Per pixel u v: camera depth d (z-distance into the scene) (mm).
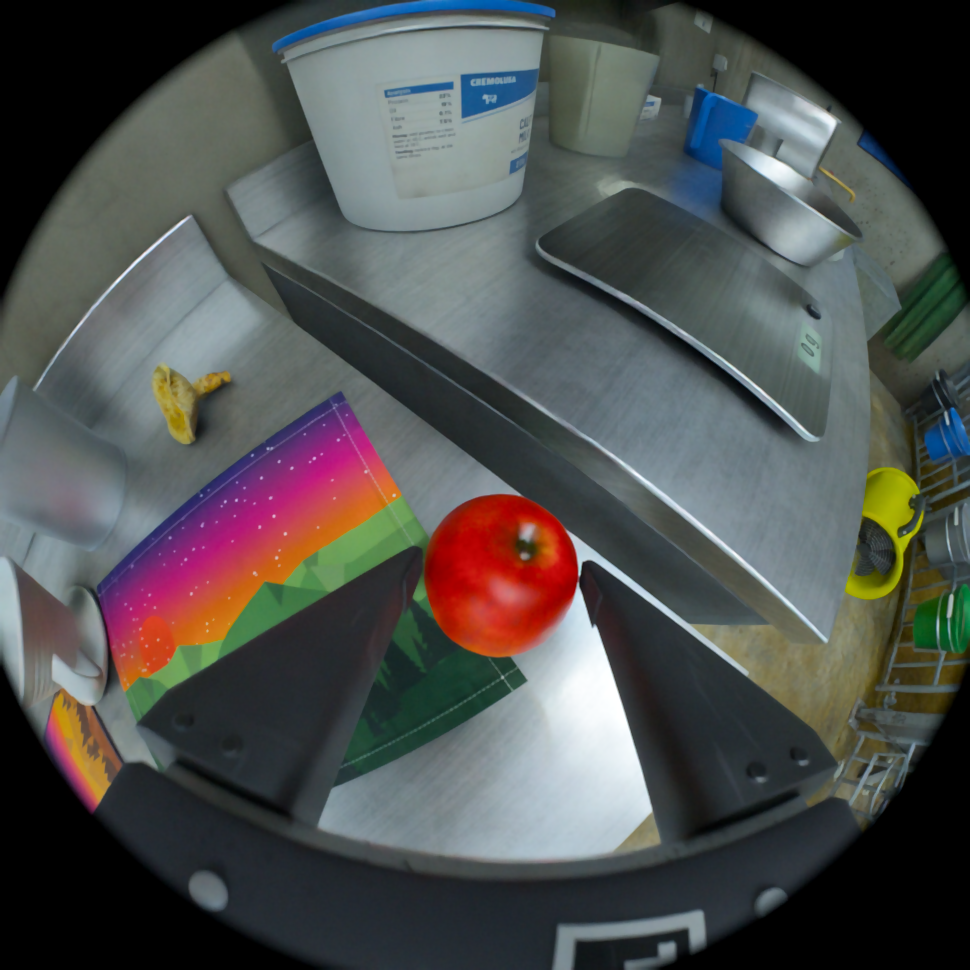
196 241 219
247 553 181
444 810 134
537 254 240
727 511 169
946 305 603
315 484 196
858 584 813
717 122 283
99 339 186
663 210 250
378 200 223
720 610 217
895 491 725
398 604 109
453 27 91
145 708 139
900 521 657
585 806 134
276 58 128
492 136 183
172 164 146
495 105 158
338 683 65
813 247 227
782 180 263
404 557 129
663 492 174
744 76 656
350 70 111
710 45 428
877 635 860
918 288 748
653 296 201
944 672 564
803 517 167
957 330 628
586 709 155
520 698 158
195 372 233
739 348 188
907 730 462
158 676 149
